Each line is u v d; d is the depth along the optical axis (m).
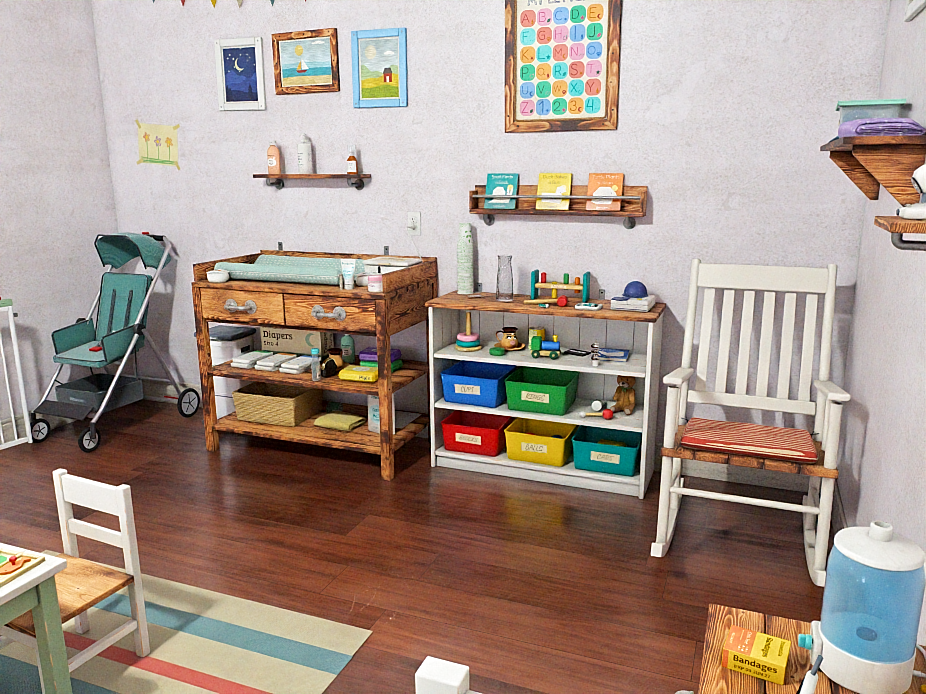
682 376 2.527
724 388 2.894
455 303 3.261
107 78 4.112
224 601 2.403
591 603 2.392
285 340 3.827
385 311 3.156
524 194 3.372
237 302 3.430
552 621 2.297
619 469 3.185
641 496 3.143
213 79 3.861
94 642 2.196
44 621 1.721
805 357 2.811
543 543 2.776
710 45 2.970
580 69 3.166
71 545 2.169
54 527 2.911
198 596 2.432
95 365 3.727
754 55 2.921
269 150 3.731
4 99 3.625
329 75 3.603
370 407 3.537
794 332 3.094
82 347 3.949
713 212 3.106
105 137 4.197
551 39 3.182
